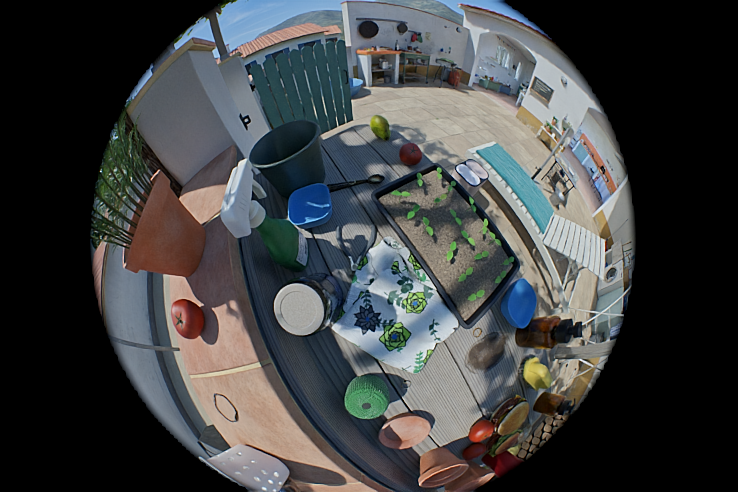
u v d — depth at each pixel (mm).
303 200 394
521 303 265
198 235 201
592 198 1443
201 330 148
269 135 340
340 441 129
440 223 320
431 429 178
